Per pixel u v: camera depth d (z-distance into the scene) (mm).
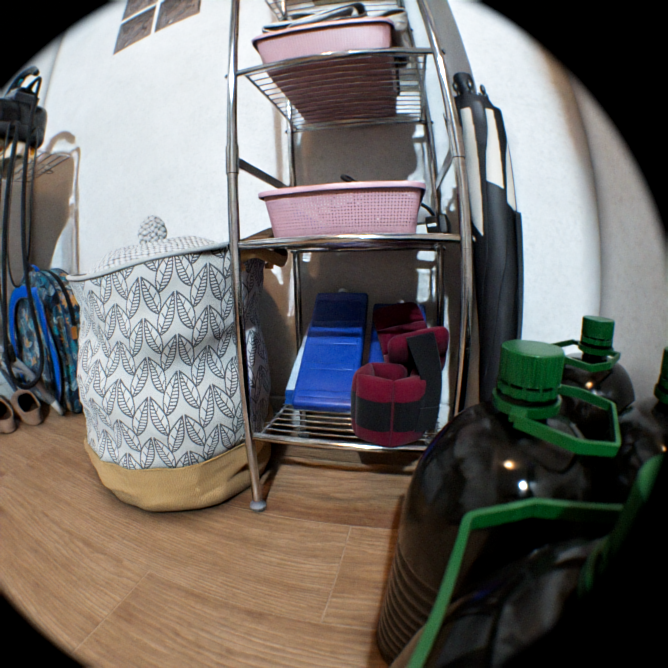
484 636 66
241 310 468
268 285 800
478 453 182
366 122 602
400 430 430
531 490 148
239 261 455
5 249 594
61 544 392
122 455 487
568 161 367
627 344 319
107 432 495
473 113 341
